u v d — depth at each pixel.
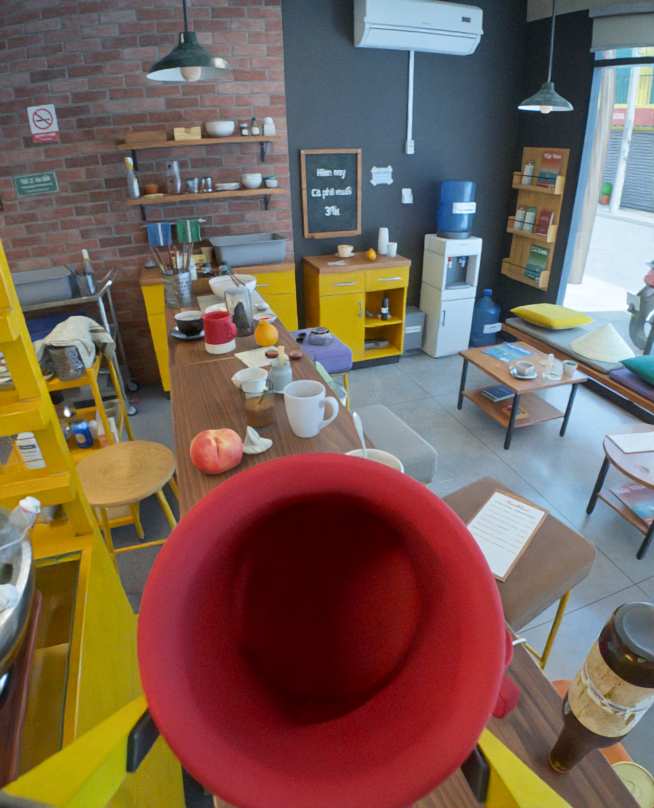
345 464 0.114
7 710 0.598
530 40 3.121
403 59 3.016
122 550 1.743
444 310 3.645
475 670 0.104
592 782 0.412
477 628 0.107
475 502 1.234
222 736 0.105
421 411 3.154
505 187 3.732
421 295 3.900
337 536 0.207
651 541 1.916
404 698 0.140
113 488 1.314
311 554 0.205
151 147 2.634
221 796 0.095
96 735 0.091
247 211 3.226
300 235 3.421
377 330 4.010
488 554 1.071
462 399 3.121
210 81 2.749
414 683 0.144
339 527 0.208
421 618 0.183
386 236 3.496
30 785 0.070
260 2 2.597
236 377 1.055
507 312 4.132
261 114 2.939
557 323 3.037
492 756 0.098
